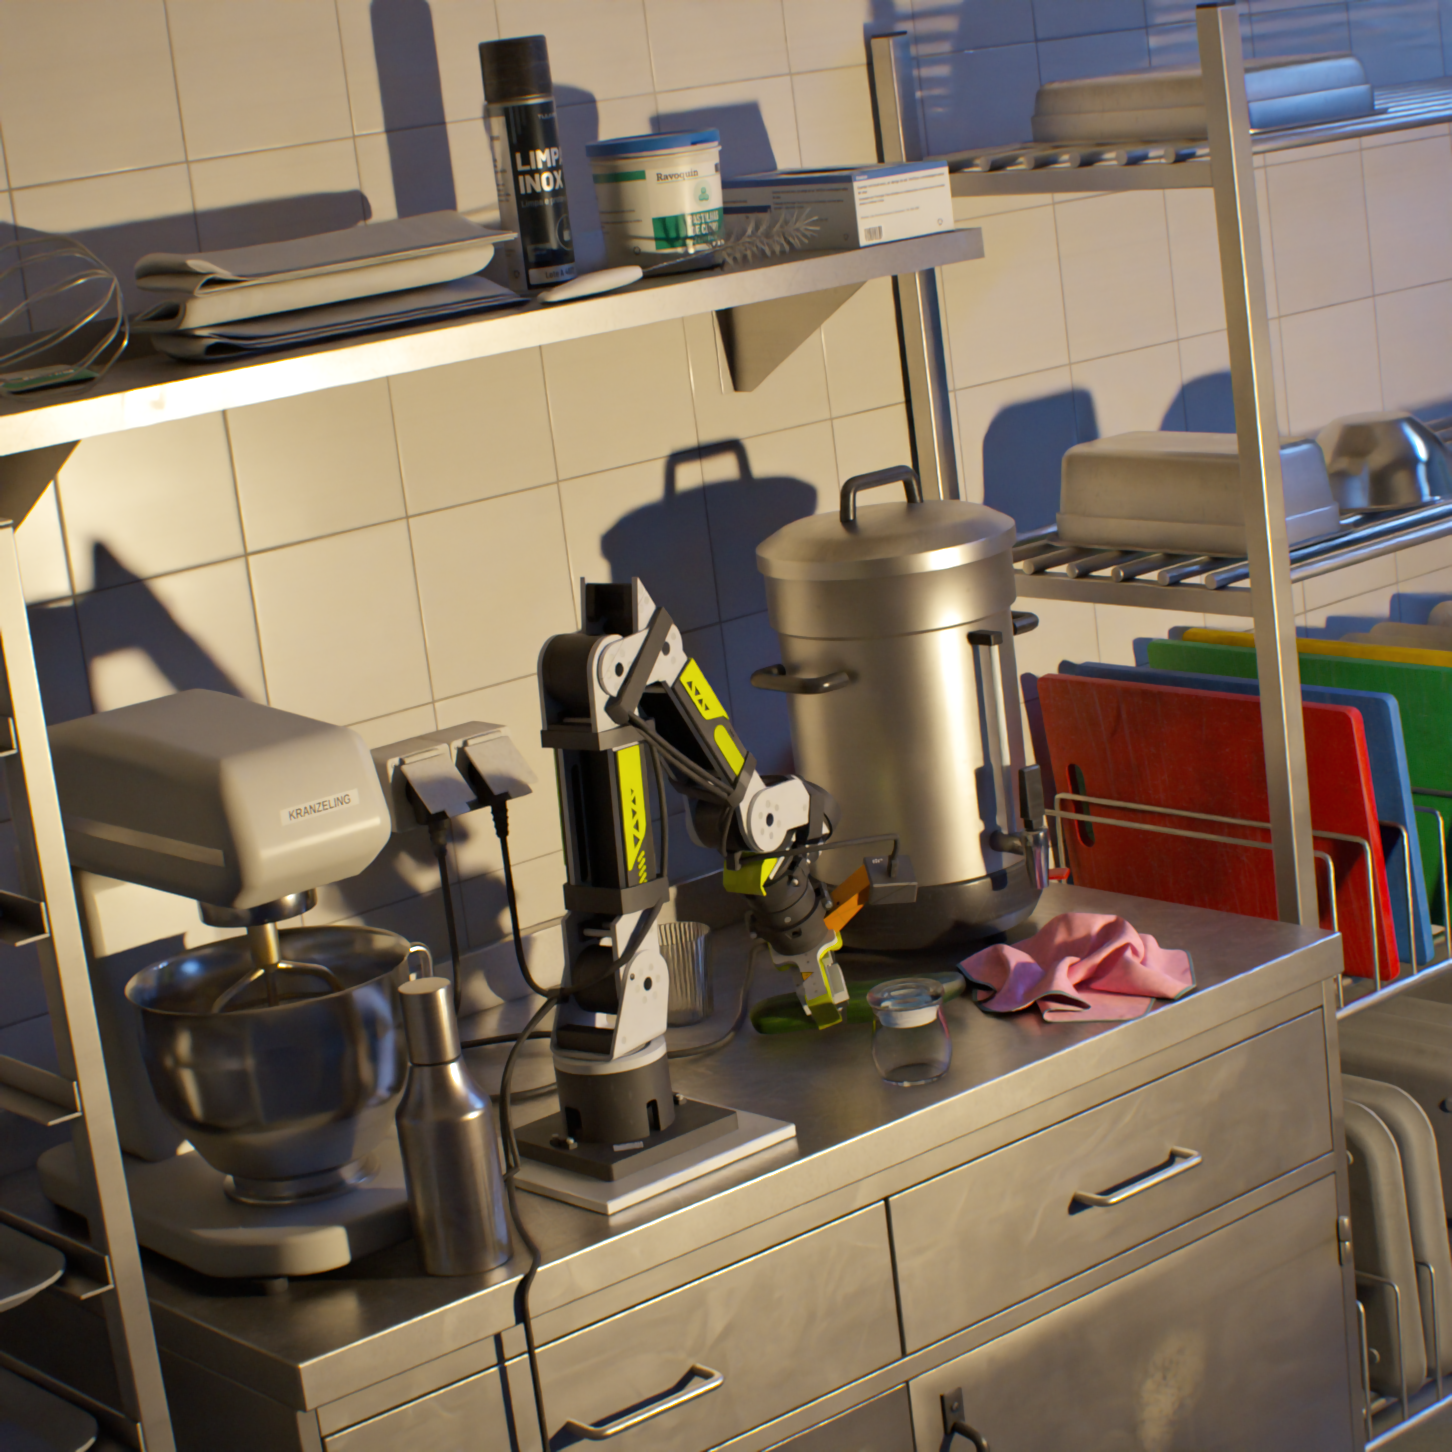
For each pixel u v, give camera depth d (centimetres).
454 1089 247.2
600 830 270.8
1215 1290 302.9
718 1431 264.6
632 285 296.9
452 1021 247.3
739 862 283.3
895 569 304.6
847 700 310.2
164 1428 231.0
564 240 297.6
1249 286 307.0
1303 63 324.3
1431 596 408.0
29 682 218.5
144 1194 261.8
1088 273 363.0
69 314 282.8
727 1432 265.2
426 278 286.1
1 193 277.4
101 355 284.8
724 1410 264.8
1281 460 327.6
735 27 327.3
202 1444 251.0
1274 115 320.6
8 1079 231.7
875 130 340.7
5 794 283.5
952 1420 281.4
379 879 309.9
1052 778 367.0
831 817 289.3
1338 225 389.8
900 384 346.4
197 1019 247.7
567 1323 253.3
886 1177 273.9
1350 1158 340.3
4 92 276.5
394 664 308.5
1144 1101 293.7
